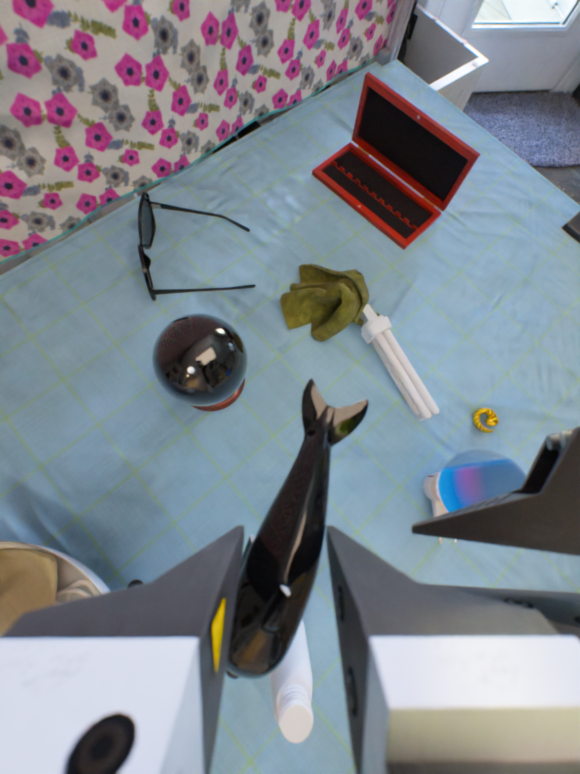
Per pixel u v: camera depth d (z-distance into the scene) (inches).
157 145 18.10
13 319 16.87
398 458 16.39
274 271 18.83
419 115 17.44
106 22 13.07
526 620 2.55
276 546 4.18
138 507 14.88
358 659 2.61
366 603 2.73
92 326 17.09
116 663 2.09
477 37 65.10
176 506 15.01
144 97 15.90
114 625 2.46
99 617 2.53
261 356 17.34
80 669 2.05
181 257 18.62
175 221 19.26
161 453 15.60
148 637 2.37
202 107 18.34
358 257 19.53
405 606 2.69
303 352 17.58
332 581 4.06
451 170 18.40
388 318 18.54
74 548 14.24
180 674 2.03
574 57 71.80
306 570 4.17
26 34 12.08
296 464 4.86
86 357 16.61
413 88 23.98
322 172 20.73
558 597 4.38
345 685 3.15
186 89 16.99
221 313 17.85
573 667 2.10
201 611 2.60
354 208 20.40
